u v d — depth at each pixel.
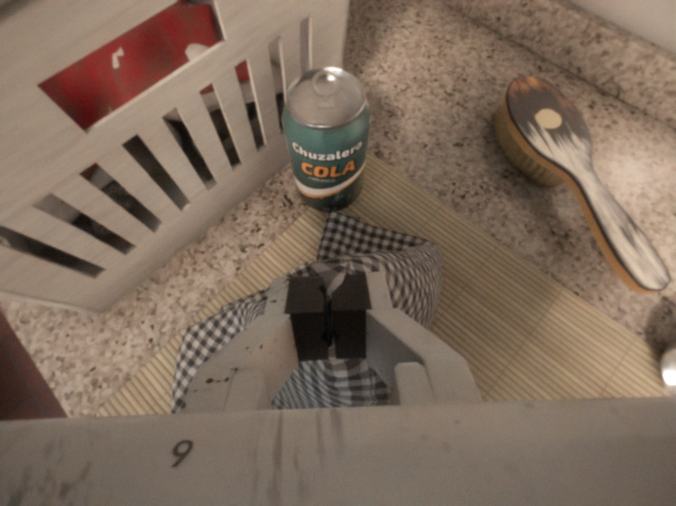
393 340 0.072
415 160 0.351
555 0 0.355
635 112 0.361
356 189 0.299
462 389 0.059
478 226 0.321
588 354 0.273
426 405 0.050
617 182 0.332
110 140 0.193
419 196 0.331
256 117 0.340
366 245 0.311
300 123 0.227
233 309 0.265
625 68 0.346
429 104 0.377
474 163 0.347
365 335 0.085
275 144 0.313
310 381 0.139
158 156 0.226
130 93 0.270
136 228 0.259
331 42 0.270
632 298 0.292
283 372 0.084
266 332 0.075
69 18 0.142
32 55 0.142
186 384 0.262
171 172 0.244
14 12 0.129
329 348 0.095
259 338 0.073
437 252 0.278
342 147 0.234
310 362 0.123
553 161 0.303
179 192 0.342
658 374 0.266
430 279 0.208
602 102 0.368
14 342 1.216
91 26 0.150
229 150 0.322
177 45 0.320
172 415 0.052
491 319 0.286
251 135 0.279
